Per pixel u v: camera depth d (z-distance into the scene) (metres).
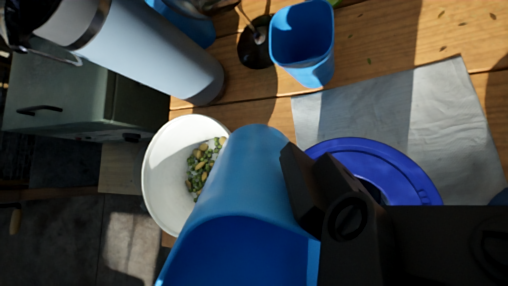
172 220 0.311
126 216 1.584
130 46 0.221
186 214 0.333
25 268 1.948
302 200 0.056
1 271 2.074
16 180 0.785
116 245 1.586
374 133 0.284
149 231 1.488
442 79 0.264
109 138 0.670
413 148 0.266
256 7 0.375
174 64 0.270
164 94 0.577
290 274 0.113
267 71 0.352
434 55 0.271
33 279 1.887
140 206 1.546
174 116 0.415
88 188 0.976
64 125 0.489
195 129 0.337
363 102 0.293
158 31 0.240
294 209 0.059
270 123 0.341
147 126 0.525
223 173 0.089
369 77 0.295
